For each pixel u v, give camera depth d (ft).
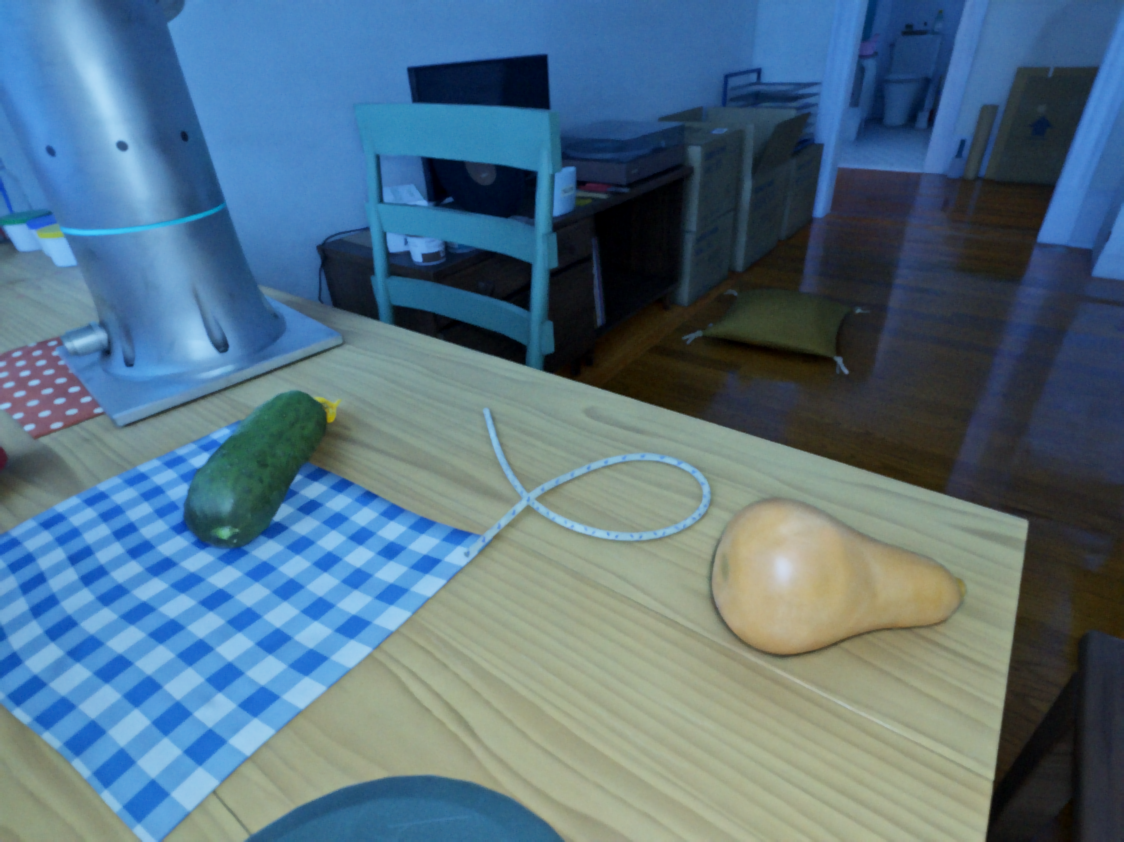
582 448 1.414
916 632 0.956
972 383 6.293
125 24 1.408
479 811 0.694
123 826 0.768
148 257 1.600
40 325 2.206
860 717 0.845
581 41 7.279
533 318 2.818
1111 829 1.197
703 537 1.153
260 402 1.661
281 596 1.071
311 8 4.674
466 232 3.024
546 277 2.740
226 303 1.763
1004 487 4.913
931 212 11.660
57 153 1.450
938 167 14.293
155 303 1.655
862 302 8.179
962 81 13.358
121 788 0.803
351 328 2.060
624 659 0.938
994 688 0.872
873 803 0.752
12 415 1.651
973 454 5.294
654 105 8.979
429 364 1.809
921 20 20.401
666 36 8.717
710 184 7.748
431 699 0.896
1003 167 13.345
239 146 4.538
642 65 8.442
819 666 0.914
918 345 7.059
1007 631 0.950
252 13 4.357
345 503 1.276
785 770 0.790
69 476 1.409
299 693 0.908
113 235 1.554
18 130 1.452
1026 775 1.655
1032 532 4.481
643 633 0.977
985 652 0.921
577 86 7.455
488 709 0.879
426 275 4.486
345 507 1.265
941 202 12.232
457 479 1.336
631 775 0.793
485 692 0.902
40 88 1.377
